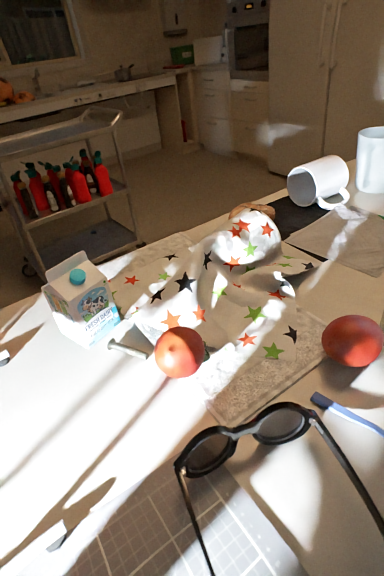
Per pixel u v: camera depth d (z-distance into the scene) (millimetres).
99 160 1907
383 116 2272
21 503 313
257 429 310
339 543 263
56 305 444
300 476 305
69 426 372
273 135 3130
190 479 312
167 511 292
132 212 2125
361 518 274
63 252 2250
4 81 3098
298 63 2621
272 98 2966
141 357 433
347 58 2309
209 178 3515
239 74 3279
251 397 370
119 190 2077
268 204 759
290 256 585
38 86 3418
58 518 299
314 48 2467
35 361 456
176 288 454
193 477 302
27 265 2308
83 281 430
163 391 394
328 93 2555
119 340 469
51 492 318
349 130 2511
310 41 2471
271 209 685
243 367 403
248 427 307
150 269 589
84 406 391
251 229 535
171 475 316
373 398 357
